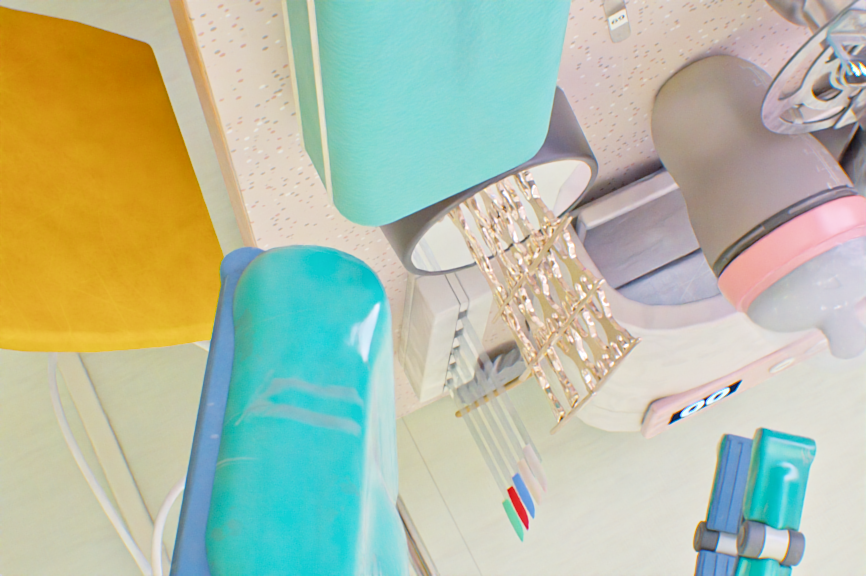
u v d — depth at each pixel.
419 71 0.511
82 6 1.196
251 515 0.110
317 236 0.748
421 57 0.503
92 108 0.615
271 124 0.628
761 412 1.090
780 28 0.784
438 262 0.738
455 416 1.091
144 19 1.191
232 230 1.136
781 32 0.789
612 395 0.945
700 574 0.754
